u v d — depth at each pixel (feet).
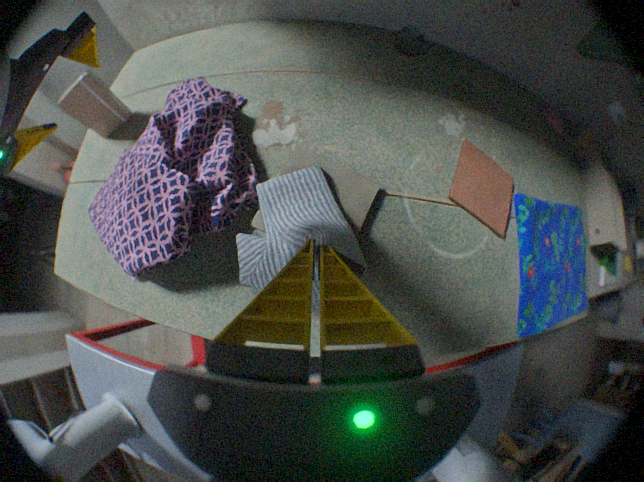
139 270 0.631
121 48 2.939
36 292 3.342
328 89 0.927
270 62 0.960
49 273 3.505
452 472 0.470
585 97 0.653
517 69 0.937
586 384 2.828
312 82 0.934
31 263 3.494
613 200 0.646
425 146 0.887
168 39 1.048
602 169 0.687
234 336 0.289
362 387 0.216
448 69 0.991
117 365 0.865
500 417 0.823
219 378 0.217
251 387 0.194
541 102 1.027
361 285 0.375
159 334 3.450
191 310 0.767
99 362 0.854
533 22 0.456
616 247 0.660
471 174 0.837
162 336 3.447
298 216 0.752
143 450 0.739
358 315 0.357
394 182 0.855
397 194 0.851
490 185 0.832
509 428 2.971
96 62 0.366
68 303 3.395
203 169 0.768
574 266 0.784
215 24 1.039
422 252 0.814
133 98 0.943
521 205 0.797
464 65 1.013
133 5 0.594
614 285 0.925
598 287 0.932
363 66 0.961
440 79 0.969
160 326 3.478
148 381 0.865
